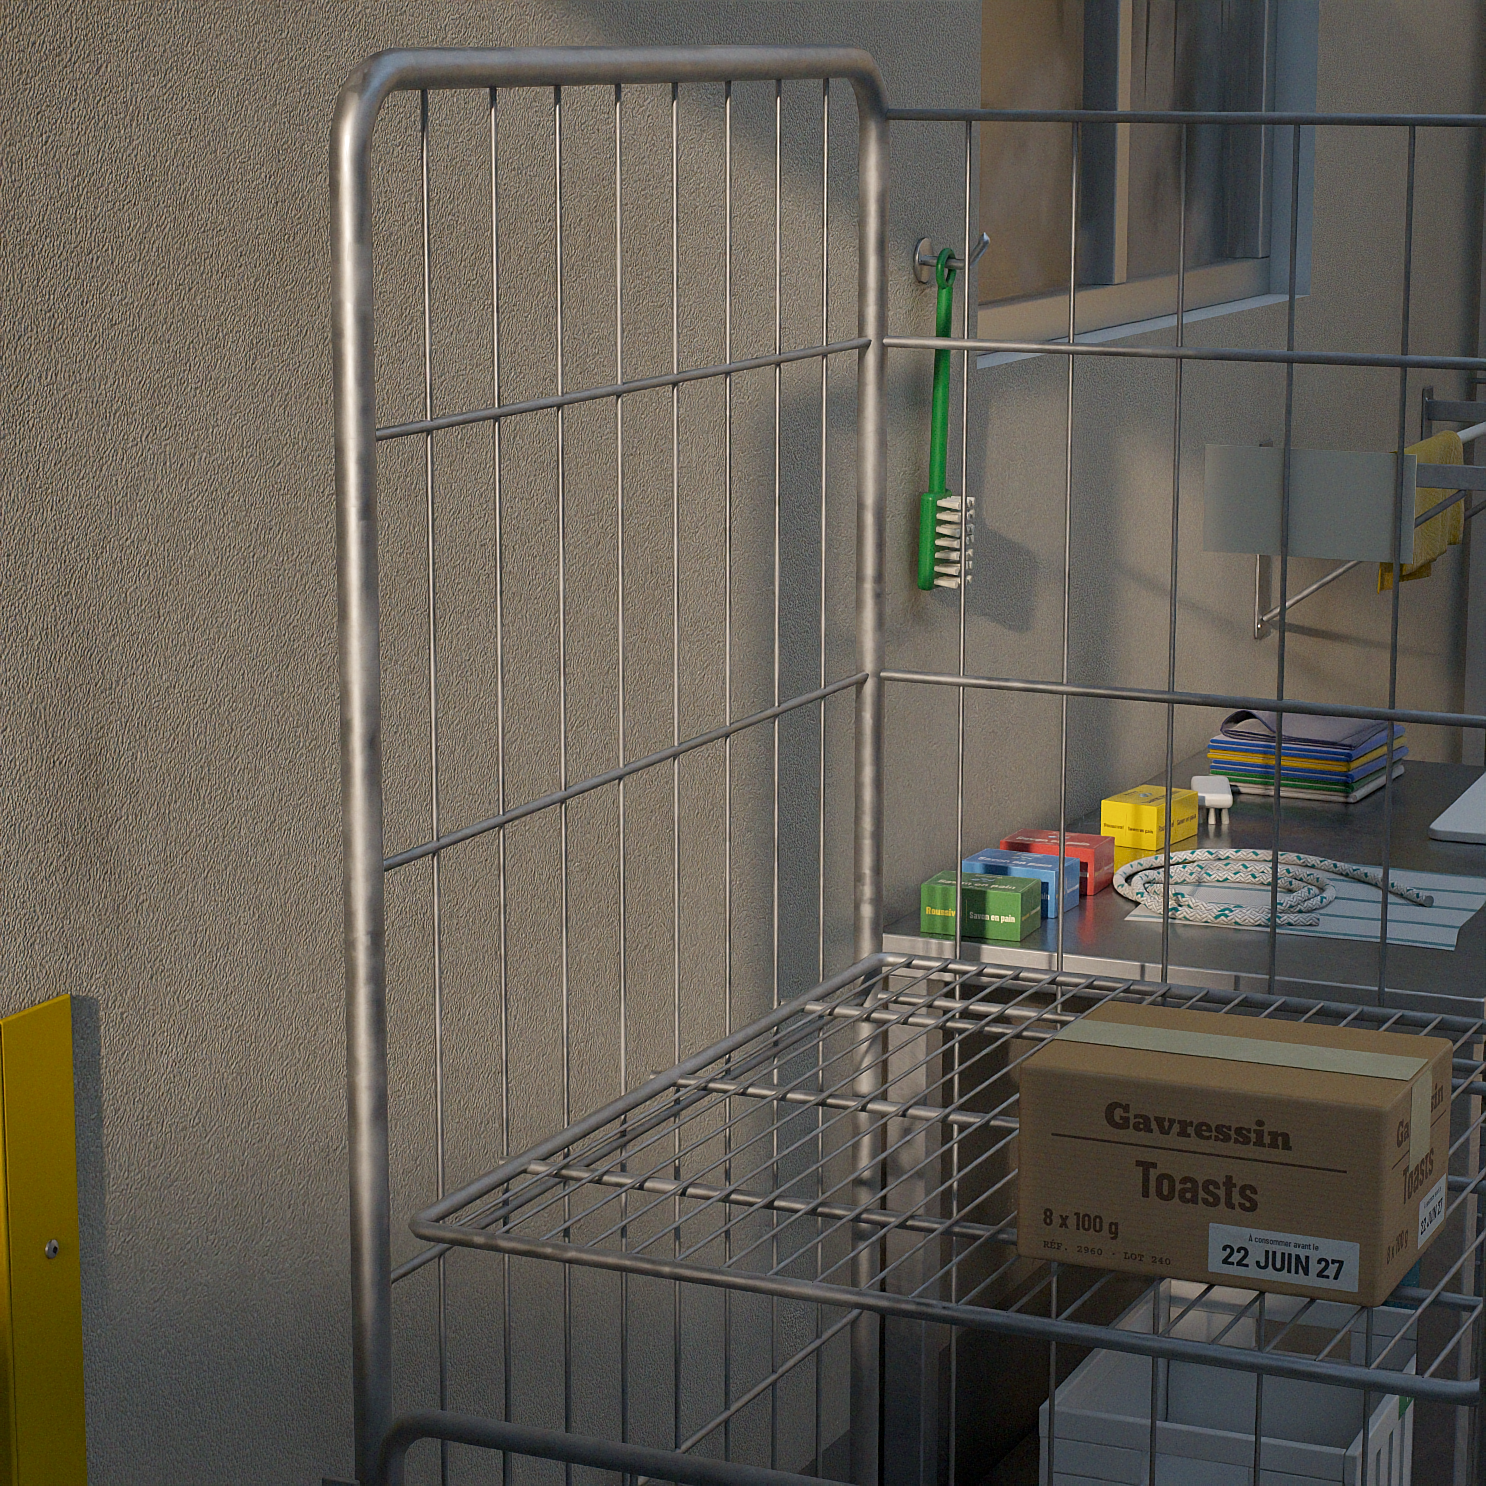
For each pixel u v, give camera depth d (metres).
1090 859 3.476
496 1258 2.725
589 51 2.357
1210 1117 2.110
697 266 2.896
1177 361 2.734
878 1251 2.971
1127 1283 4.107
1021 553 3.609
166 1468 2.339
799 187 3.060
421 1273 2.623
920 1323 3.402
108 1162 2.251
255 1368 2.427
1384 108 4.669
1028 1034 2.694
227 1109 2.370
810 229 3.087
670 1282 3.007
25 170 2.092
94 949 2.219
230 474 2.311
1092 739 3.847
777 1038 2.658
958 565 3.354
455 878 2.620
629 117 2.769
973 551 3.491
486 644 2.633
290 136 2.342
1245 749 3.942
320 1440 2.512
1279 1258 2.108
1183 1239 2.130
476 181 2.565
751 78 2.589
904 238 3.274
